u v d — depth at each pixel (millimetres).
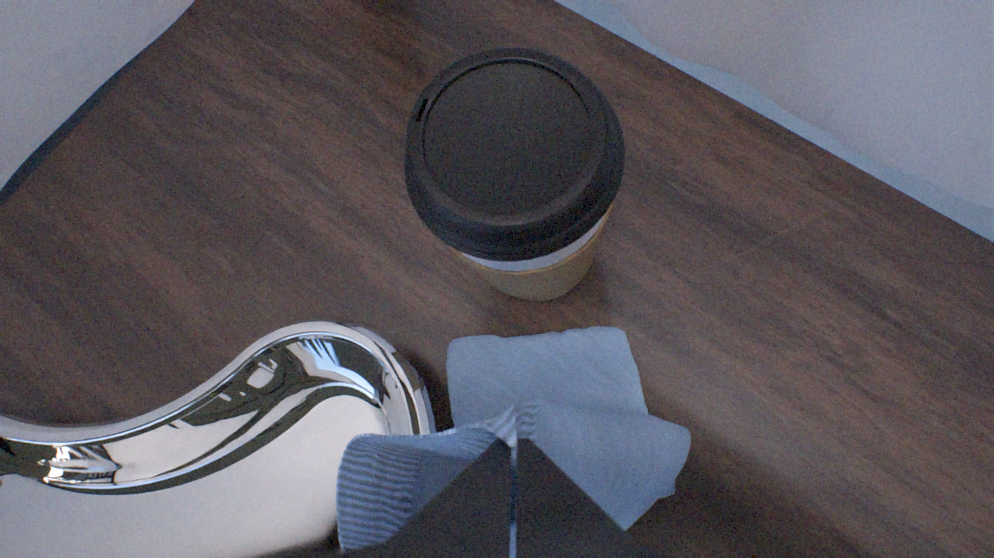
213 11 348
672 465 220
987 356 248
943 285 258
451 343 275
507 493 104
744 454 251
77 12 311
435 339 280
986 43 198
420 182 181
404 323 284
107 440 255
